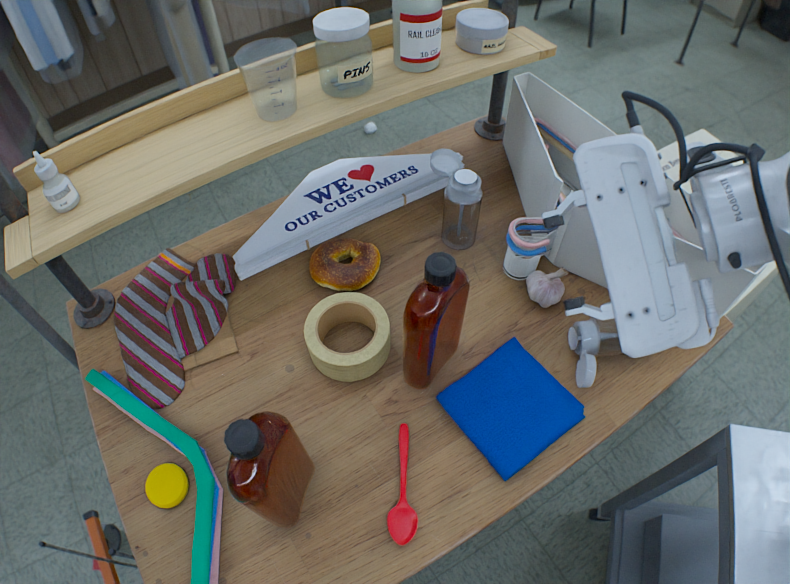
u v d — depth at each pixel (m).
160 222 2.080
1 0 1.045
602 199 0.417
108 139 0.585
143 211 0.549
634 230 0.405
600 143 0.409
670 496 1.355
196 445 0.574
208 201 2.138
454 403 0.612
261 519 0.552
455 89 2.574
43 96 2.397
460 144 0.920
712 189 0.351
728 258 0.352
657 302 0.402
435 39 0.628
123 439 0.609
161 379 0.652
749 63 2.872
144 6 2.375
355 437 0.609
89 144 0.573
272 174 2.219
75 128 2.018
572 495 1.385
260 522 0.549
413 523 0.539
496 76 0.836
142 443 0.606
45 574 1.254
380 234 0.795
